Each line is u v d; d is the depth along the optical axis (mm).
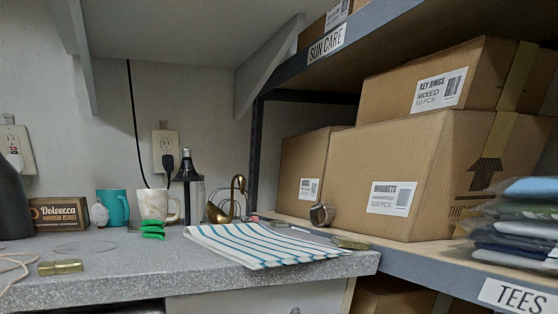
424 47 613
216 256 479
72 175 833
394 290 607
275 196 1018
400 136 492
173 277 411
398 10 426
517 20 511
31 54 708
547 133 499
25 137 741
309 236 634
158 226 638
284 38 591
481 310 677
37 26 690
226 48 689
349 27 512
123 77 772
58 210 696
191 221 704
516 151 495
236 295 496
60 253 505
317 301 549
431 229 510
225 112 869
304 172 793
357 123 609
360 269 494
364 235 583
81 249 537
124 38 635
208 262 445
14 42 691
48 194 837
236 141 911
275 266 420
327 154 701
